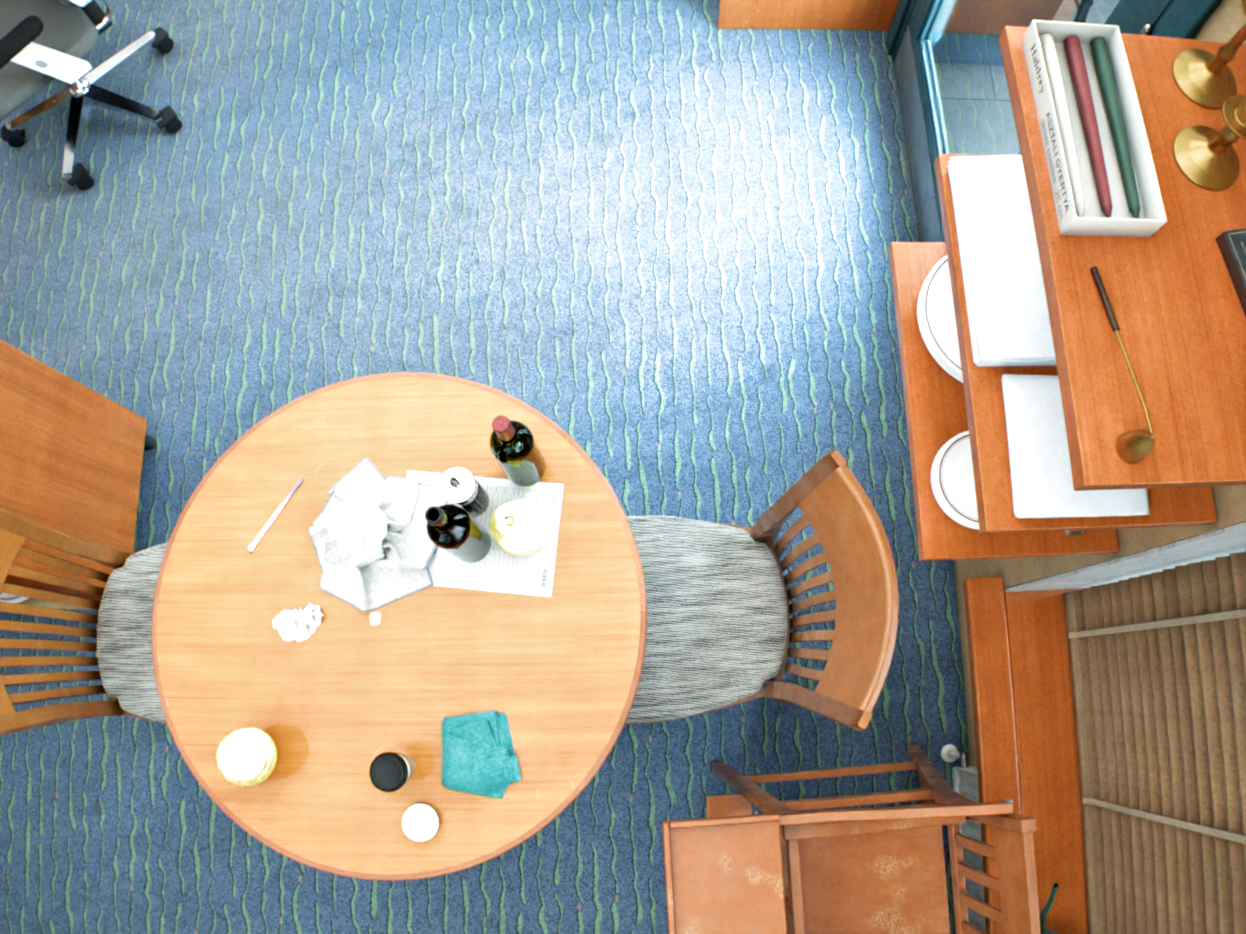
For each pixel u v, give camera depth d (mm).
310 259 2609
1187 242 989
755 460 2467
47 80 2276
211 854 2207
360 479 1681
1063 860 1893
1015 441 1224
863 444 2479
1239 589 1359
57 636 2338
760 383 2520
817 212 2650
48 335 2553
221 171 2684
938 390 1573
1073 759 1947
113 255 2616
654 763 2275
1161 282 976
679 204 2654
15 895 2166
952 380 1577
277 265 2605
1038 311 1254
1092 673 1873
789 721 2301
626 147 2700
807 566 1757
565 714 1583
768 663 1864
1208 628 1466
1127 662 1746
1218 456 927
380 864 1518
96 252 2619
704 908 1497
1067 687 1986
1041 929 1822
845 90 2756
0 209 2661
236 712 1578
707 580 1899
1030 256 1275
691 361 2535
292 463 1691
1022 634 2016
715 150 2699
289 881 2194
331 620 1620
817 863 1716
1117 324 938
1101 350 955
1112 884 1761
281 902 2181
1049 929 1849
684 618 1880
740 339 2551
